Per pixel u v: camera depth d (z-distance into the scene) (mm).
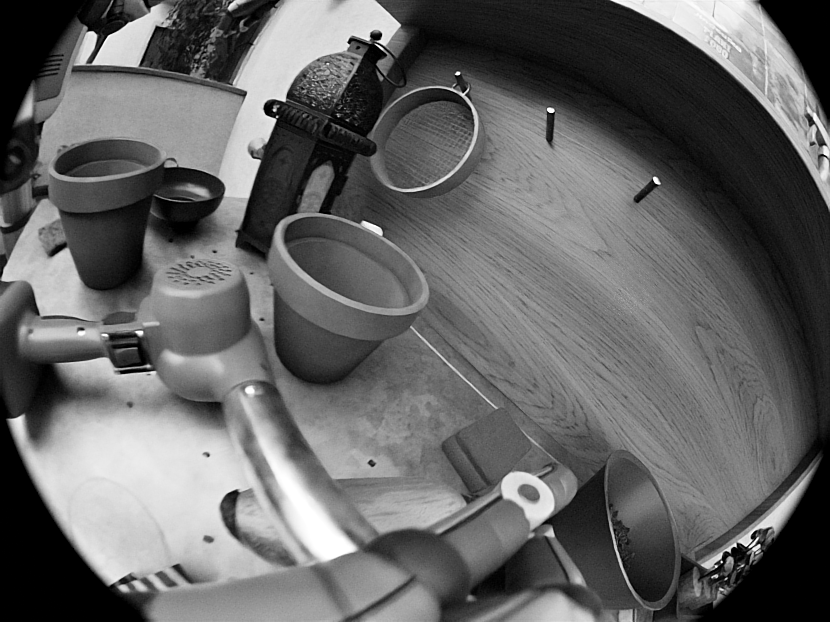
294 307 135
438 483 121
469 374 339
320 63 185
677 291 202
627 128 209
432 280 380
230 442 115
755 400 101
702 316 181
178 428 94
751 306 126
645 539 94
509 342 329
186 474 75
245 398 90
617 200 236
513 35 213
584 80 215
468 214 340
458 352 371
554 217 281
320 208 294
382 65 340
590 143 241
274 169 235
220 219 292
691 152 156
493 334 340
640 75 132
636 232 228
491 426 226
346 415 192
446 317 375
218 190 275
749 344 126
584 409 276
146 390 92
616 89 184
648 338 227
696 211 175
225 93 787
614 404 252
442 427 235
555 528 132
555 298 292
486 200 325
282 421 89
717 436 141
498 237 322
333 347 161
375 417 206
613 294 252
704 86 69
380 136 347
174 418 96
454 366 337
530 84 264
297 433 90
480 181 325
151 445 70
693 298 189
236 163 895
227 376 99
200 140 853
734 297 147
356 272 248
